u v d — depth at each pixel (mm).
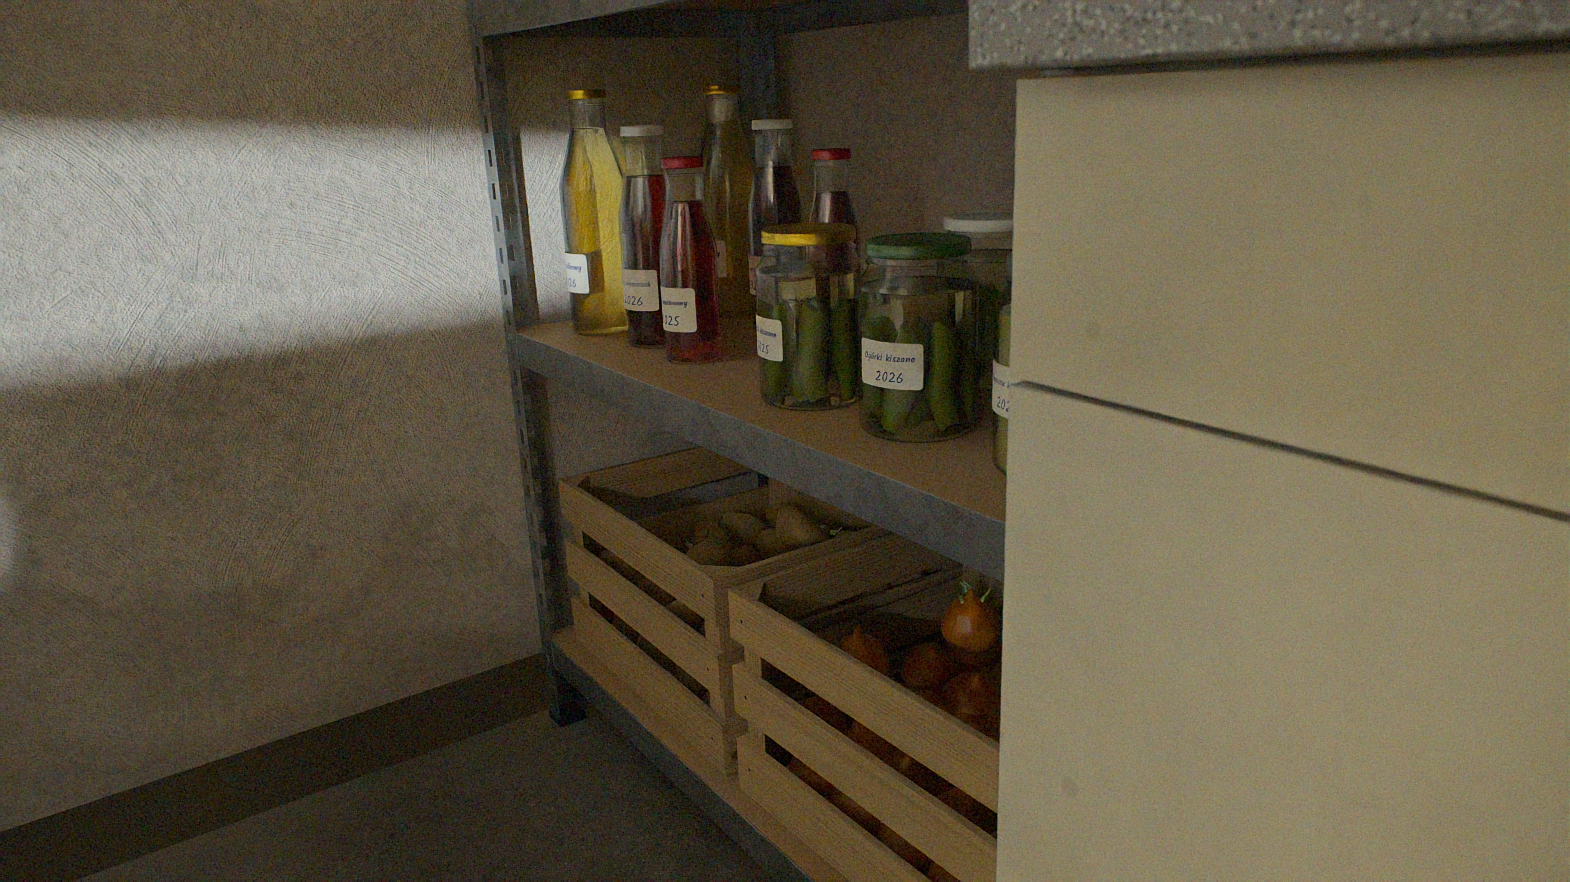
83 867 1215
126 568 1173
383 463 1309
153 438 1160
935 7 1175
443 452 1350
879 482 777
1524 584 356
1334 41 342
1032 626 552
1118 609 502
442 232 1288
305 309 1219
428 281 1291
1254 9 361
